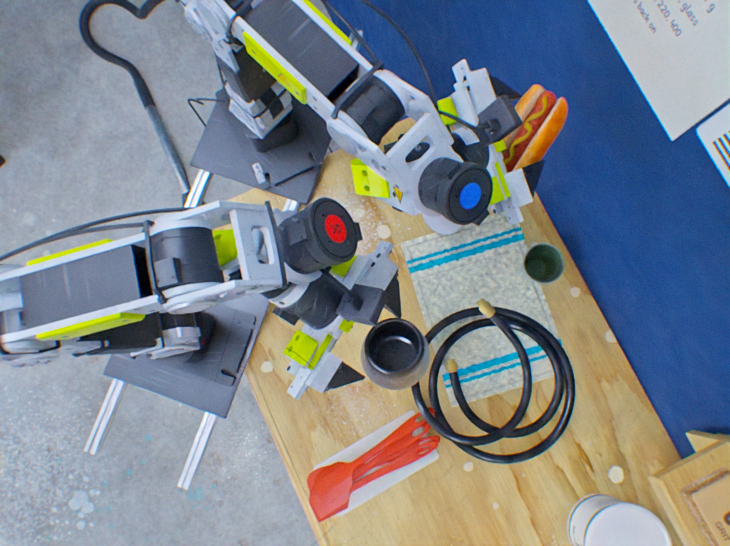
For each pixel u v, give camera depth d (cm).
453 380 94.6
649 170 67.6
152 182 197.2
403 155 54.5
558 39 73.5
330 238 48.7
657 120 62.3
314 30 55.7
